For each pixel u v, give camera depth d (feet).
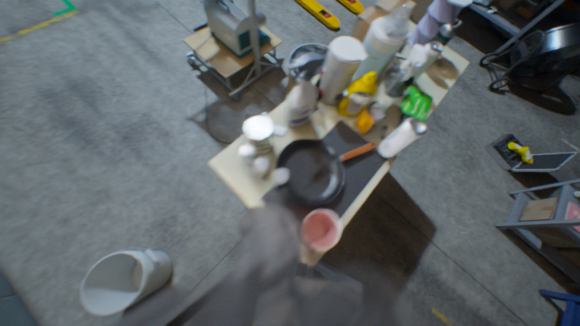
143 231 4.771
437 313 5.028
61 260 4.362
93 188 4.947
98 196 4.900
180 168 5.413
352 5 8.622
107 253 4.521
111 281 3.886
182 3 7.599
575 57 7.521
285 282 0.223
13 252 4.297
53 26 6.442
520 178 6.892
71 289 4.214
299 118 2.142
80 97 5.727
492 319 5.159
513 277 5.627
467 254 5.678
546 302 5.508
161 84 6.242
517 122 7.842
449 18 2.657
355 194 2.128
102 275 3.691
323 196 2.018
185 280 4.545
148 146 5.503
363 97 2.147
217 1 5.022
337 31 8.262
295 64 1.512
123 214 4.838
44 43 6.179
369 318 0.188
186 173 5.388
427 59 2.423
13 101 5.425
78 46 6.309
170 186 5.214
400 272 5.253
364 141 2.381
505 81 7.889
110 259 3.680
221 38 5.696
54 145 5.174
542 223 5.041
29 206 4.630
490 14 7.976
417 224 5.786
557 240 5.381
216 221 5.071
